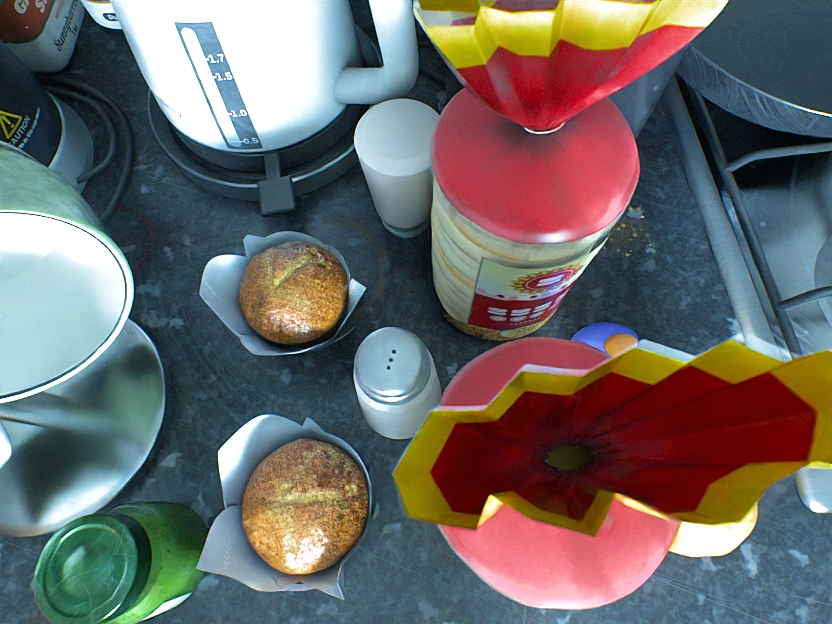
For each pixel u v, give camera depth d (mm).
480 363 213
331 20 353
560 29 173
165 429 361
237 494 299
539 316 339
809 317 386
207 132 381
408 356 271
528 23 162
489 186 235
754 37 423
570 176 233
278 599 329
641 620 323
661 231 416
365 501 292
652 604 326
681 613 324
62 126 409
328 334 345
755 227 413
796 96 402
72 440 349
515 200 232
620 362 133
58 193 240
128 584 258
